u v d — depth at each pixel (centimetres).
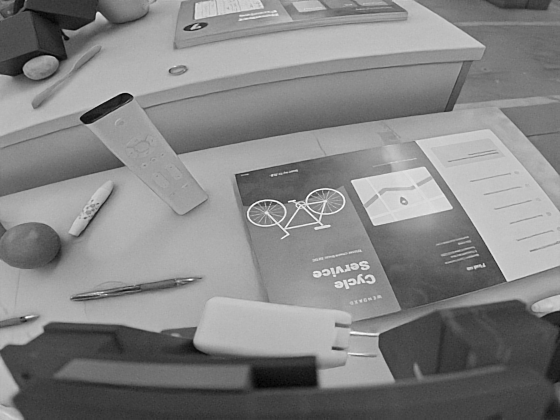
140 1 44.3
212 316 14.4
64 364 6.5
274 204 33.0
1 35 34.1
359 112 42.5
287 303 27.4
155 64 36.6
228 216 34.5
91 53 40.6
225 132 42.6
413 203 31.1
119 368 6.1
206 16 40.8
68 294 31.5
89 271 32.8
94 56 41.3
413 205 31.0
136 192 37.9
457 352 7.1
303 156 37.7
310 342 13.6
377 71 35.4
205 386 5.5
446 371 7.6
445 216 29.9
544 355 6.5
